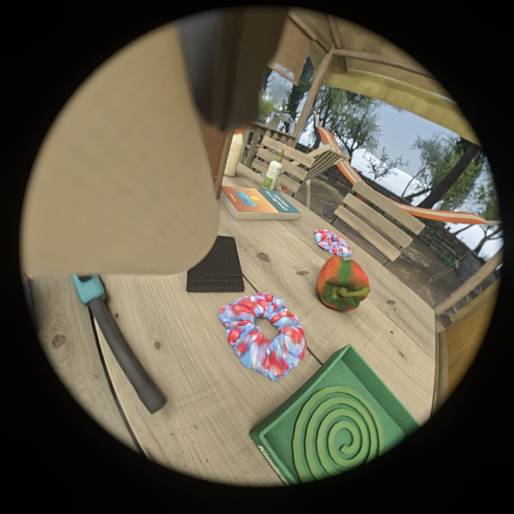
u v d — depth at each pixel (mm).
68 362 101
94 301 134
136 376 106
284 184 1094
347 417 138
